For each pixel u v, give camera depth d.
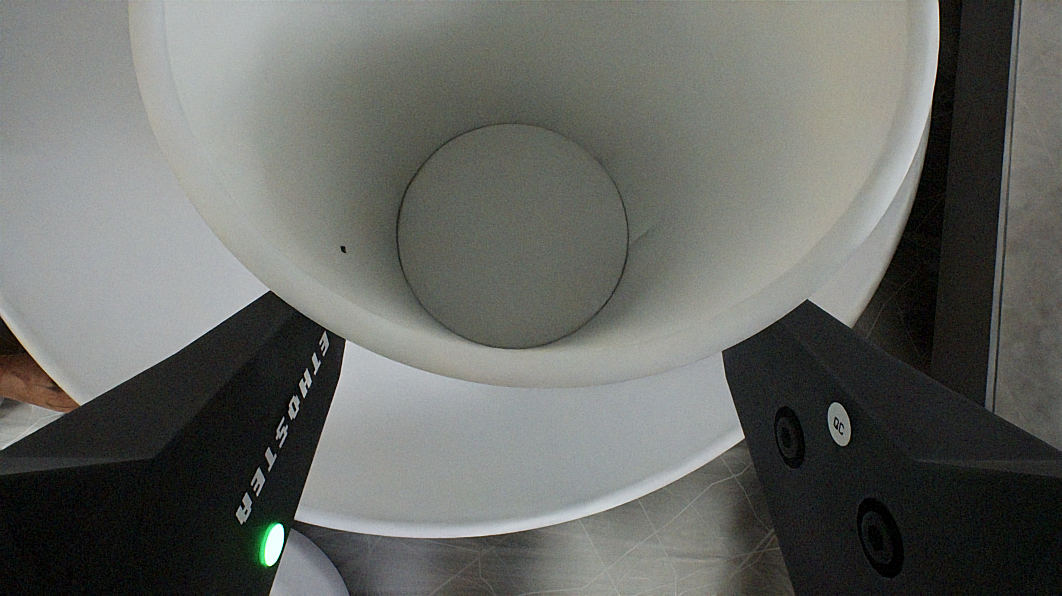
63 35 0.192
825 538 0.093
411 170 0.187
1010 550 0.062
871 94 0.089
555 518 0.160
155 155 0.195
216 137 0.085
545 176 0.192
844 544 0.088
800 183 0.100
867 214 0.079
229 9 0.096
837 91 0.098
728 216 0.125
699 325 0.076
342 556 0.189
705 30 0.130
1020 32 0.151
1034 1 0.151
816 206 0.090
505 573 0.191
